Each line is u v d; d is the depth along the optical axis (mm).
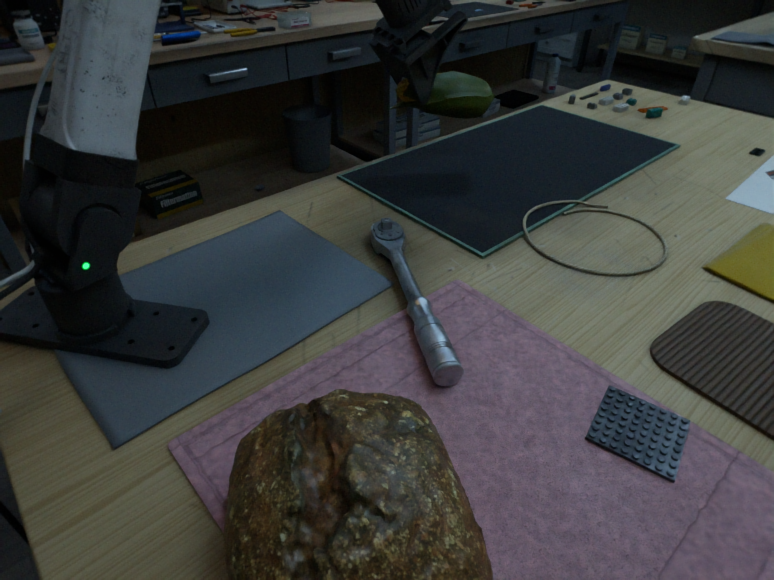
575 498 347
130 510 340
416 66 656
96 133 389
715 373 439
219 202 2112
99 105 385
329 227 640
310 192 717
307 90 2569
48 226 392
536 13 2410
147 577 306
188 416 402
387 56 708
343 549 239
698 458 373
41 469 364
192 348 460
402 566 241
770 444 386
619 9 2953
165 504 343
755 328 487
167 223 1969
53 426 394
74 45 368
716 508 342
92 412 402
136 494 349
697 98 1492
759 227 643
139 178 2210
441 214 661
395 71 725
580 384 430
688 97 1057
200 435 385
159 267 562
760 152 848
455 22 626
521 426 395
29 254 434
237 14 1861
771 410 408
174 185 2014
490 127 923
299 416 315
